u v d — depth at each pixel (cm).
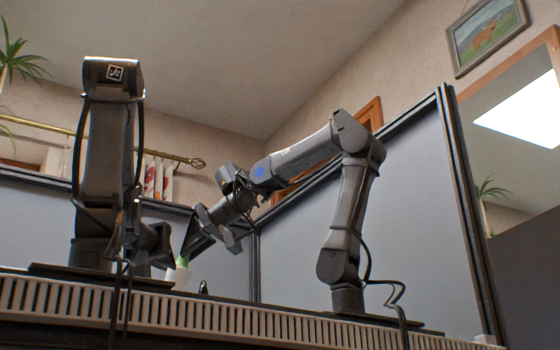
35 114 276.7
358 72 268.6
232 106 309.8
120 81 101.2
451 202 139.3
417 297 141.4
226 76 288.3
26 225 173.5
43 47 267.9
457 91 209.7
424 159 150.4
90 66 100.7
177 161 303.8
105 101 97.1
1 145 271.2
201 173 308.0
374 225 160.7
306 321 90.9
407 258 147.2
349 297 110.2
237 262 206.5
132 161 111.3
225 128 327.6
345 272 113.4
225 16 253.6
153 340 81.0
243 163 324.8
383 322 105.0
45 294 72.1
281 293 192.0
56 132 268.5
